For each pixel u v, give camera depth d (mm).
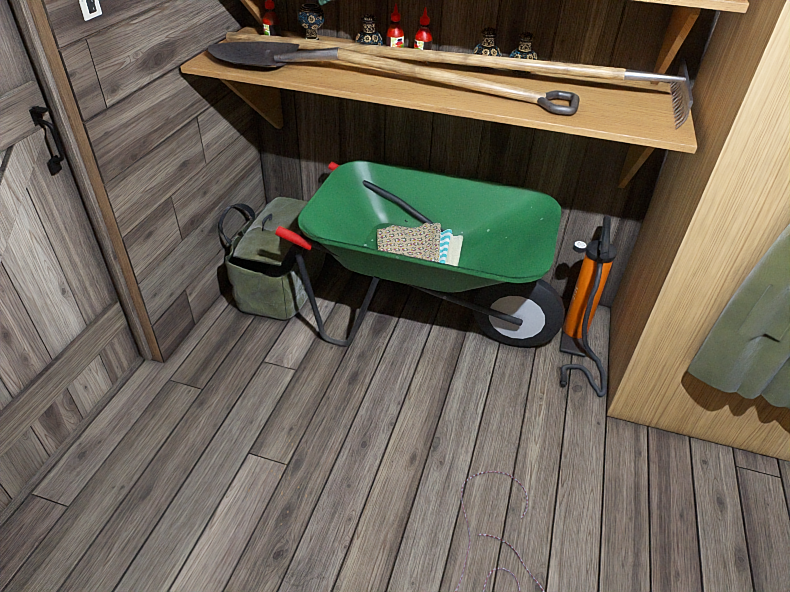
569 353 2287
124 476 1836
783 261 1417
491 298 2169
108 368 2042
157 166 1906
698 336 1748
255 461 1891
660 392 1930
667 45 1710
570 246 2378
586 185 2193
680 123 1611
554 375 2209
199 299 2335
